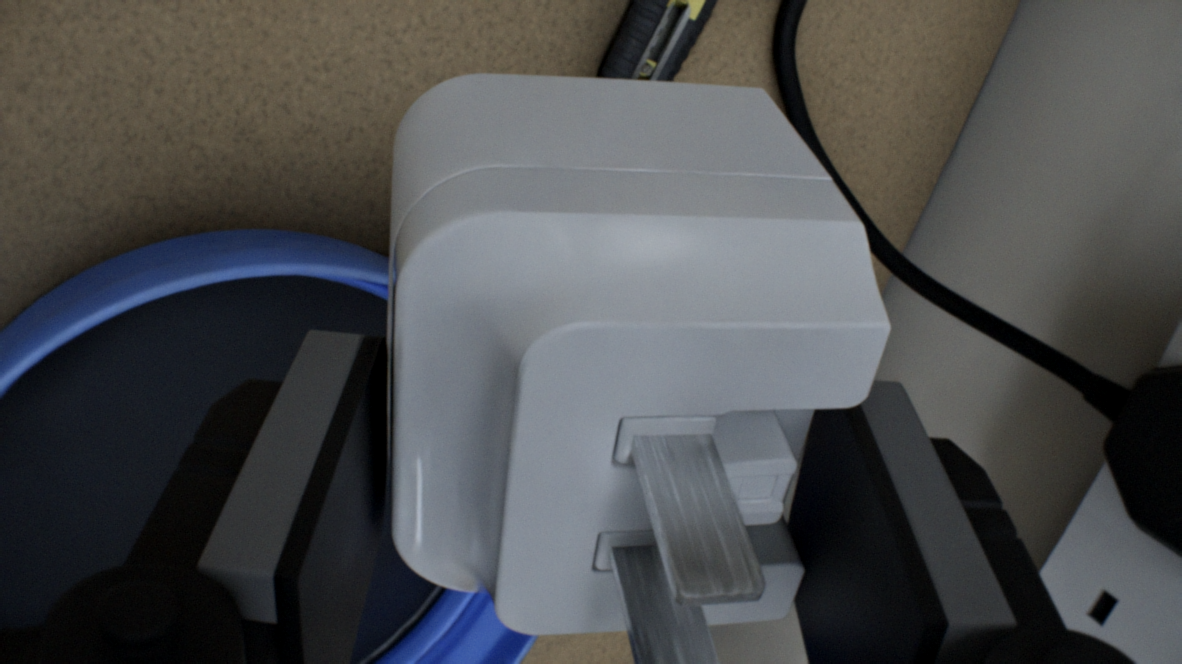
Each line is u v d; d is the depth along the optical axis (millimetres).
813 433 103
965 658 69
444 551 101
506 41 263
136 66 217
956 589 71
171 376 249
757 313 82
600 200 86
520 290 82
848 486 90
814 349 84
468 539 98
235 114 235
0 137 207
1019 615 75
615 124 98
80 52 209
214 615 60
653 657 84
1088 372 274
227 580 66
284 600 67
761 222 87
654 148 95
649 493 81
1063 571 282
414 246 85
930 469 85
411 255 84
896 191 363
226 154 238
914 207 372
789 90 309
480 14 256
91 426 243
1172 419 245
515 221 83
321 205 256
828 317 83
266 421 82
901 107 347
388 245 271
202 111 230
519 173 88
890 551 77
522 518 89
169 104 225
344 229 262
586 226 84
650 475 83
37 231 221
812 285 85
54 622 57
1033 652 64
